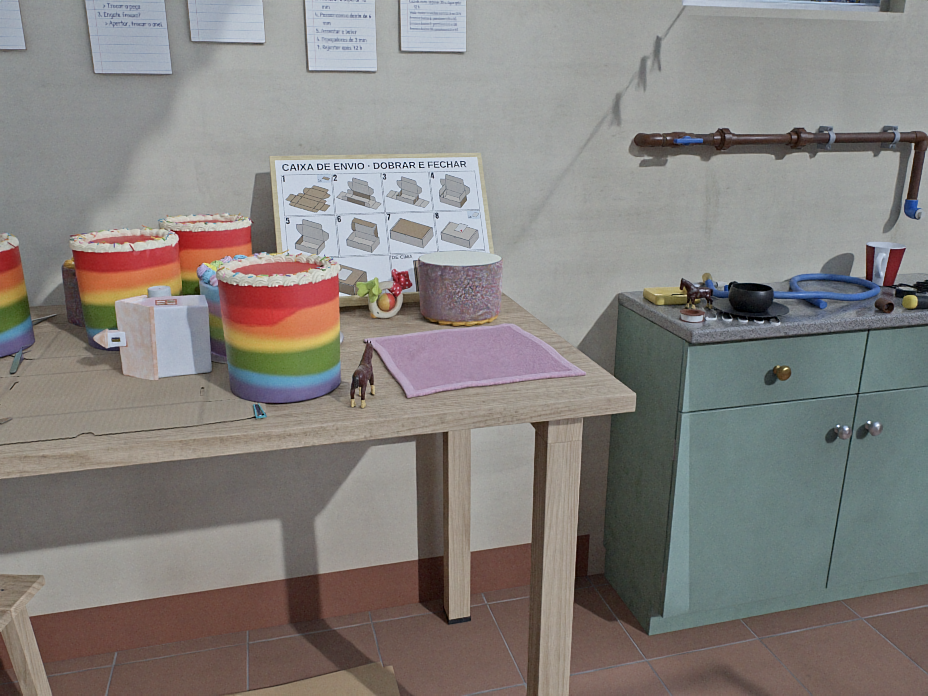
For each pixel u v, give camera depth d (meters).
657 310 1.740
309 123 1.610
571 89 1.732
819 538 1.877
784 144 1.911
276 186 1.548
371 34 1.584
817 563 1.900
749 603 1.960
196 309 1.147
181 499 1.776
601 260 1.874
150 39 1.484
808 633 1.915
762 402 1.713
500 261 1.440
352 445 1.847
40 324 1.441
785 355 1.691
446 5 1.605
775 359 1.688
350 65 1.590
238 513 1.823
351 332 1.397
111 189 1.550
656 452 1.786
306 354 1.056
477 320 1.432
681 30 1.758
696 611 1.843
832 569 1.919
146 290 1.266
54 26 1.444
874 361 1.761
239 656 1.830
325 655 1.834
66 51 1.461
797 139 1.865
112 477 1.720
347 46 1.579
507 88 1.695
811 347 1.703
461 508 1.854
